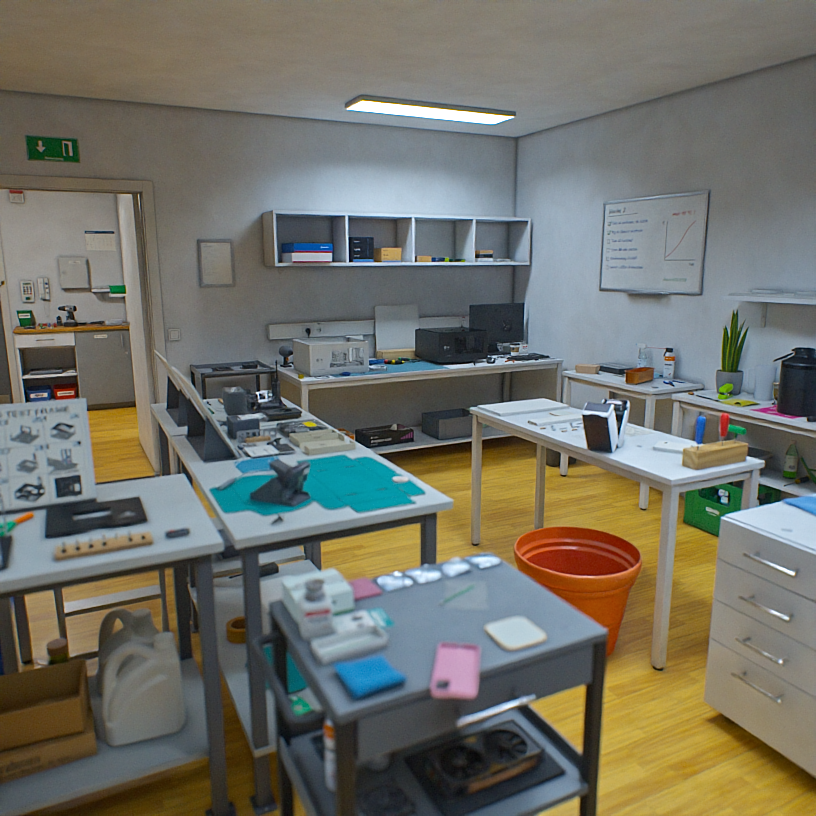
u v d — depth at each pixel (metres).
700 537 3.930
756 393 3.887
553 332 5.700
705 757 2.186
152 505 2.023
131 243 5.087
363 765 1.544
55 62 3.647
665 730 2.312
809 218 3.669
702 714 2.393
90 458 2.077
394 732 1.223
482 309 5.705
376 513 1.951
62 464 2.041
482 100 4.540
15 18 2.992
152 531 1.827
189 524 1.875
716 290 4.235
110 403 7.479
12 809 1.732
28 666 2.695
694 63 3.713
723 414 2.627
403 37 3.265
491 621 1.460
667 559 2.549
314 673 1.277
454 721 1.281
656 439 3.028
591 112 4.918
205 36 3.239
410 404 5.900
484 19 3.028
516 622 1.439
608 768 2.140
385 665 1.281
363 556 3.694
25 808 1.744
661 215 4.557
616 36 3.263
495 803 1.433
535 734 1.643
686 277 4.422
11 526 1.839
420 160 5.534
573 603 2.607
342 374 4.754
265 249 5.059
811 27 3.149
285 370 5.022
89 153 4.489
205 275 4.946
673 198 4.455
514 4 2.853
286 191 5.102
